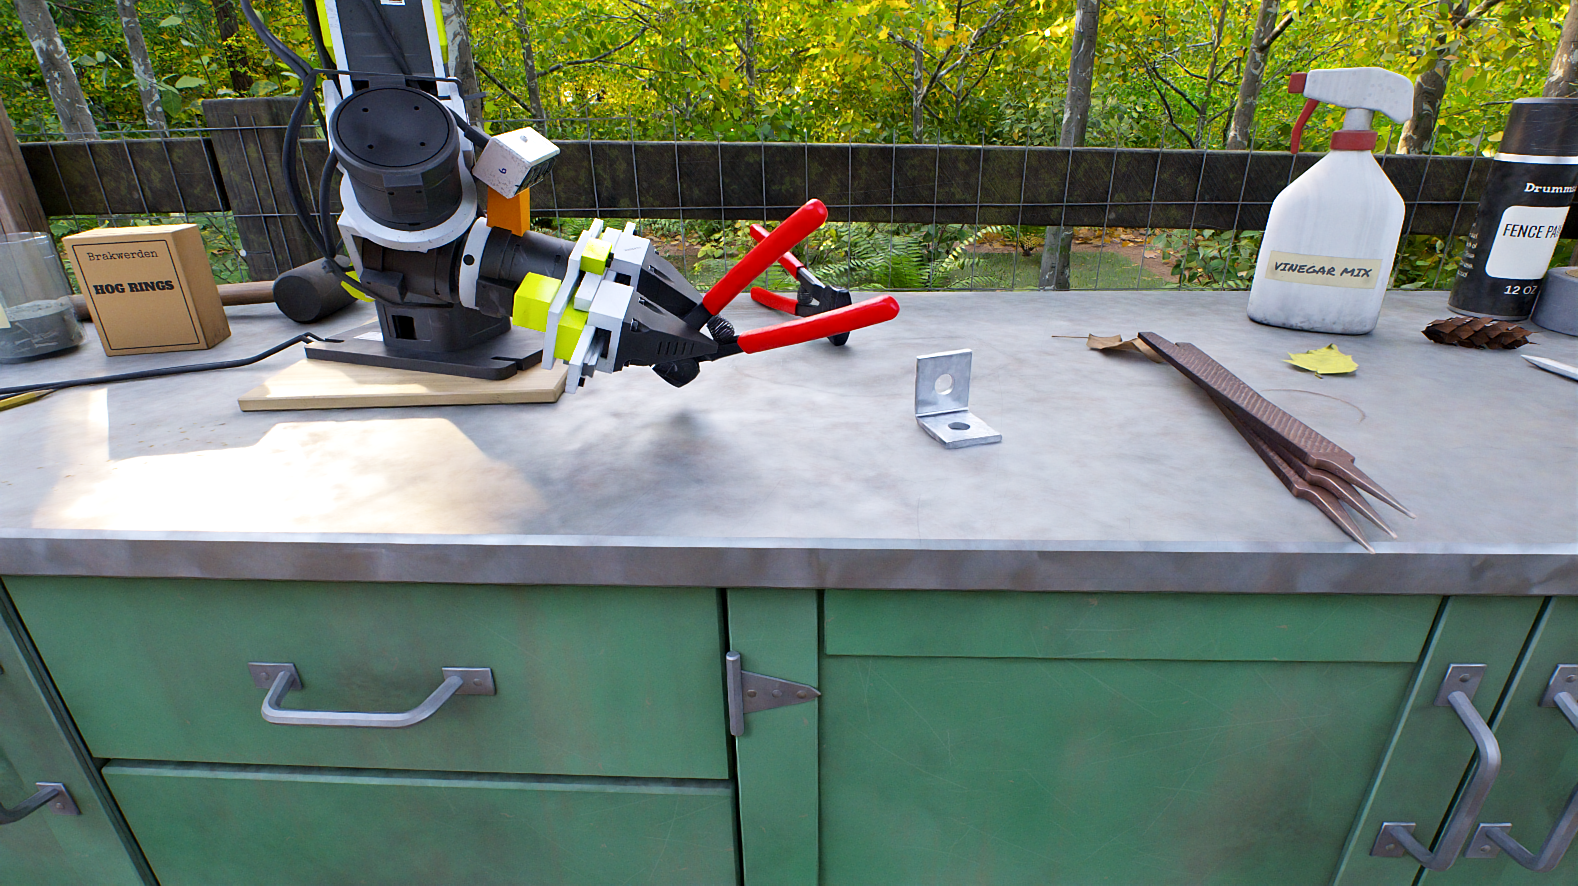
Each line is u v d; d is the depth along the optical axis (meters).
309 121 0.999
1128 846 0.518
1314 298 0.717
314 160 0.949
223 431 0.557
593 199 0.953
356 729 0.508
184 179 0.966
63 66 4.190
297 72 0.453
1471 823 0.434
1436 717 0.455
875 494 0.453
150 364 0.704
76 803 0.544
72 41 8.291
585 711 0.492
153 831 0.561
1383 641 0.435
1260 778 0.488
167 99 2.289
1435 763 0.469
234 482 0.481
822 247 4.239
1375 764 0.479
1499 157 0.727
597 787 0.521
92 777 0.539
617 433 0.540
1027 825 0.514
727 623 0.480
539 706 0.492
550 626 0.465
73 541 0.430
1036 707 0.473
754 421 0.556
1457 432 0.517
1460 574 0.397
